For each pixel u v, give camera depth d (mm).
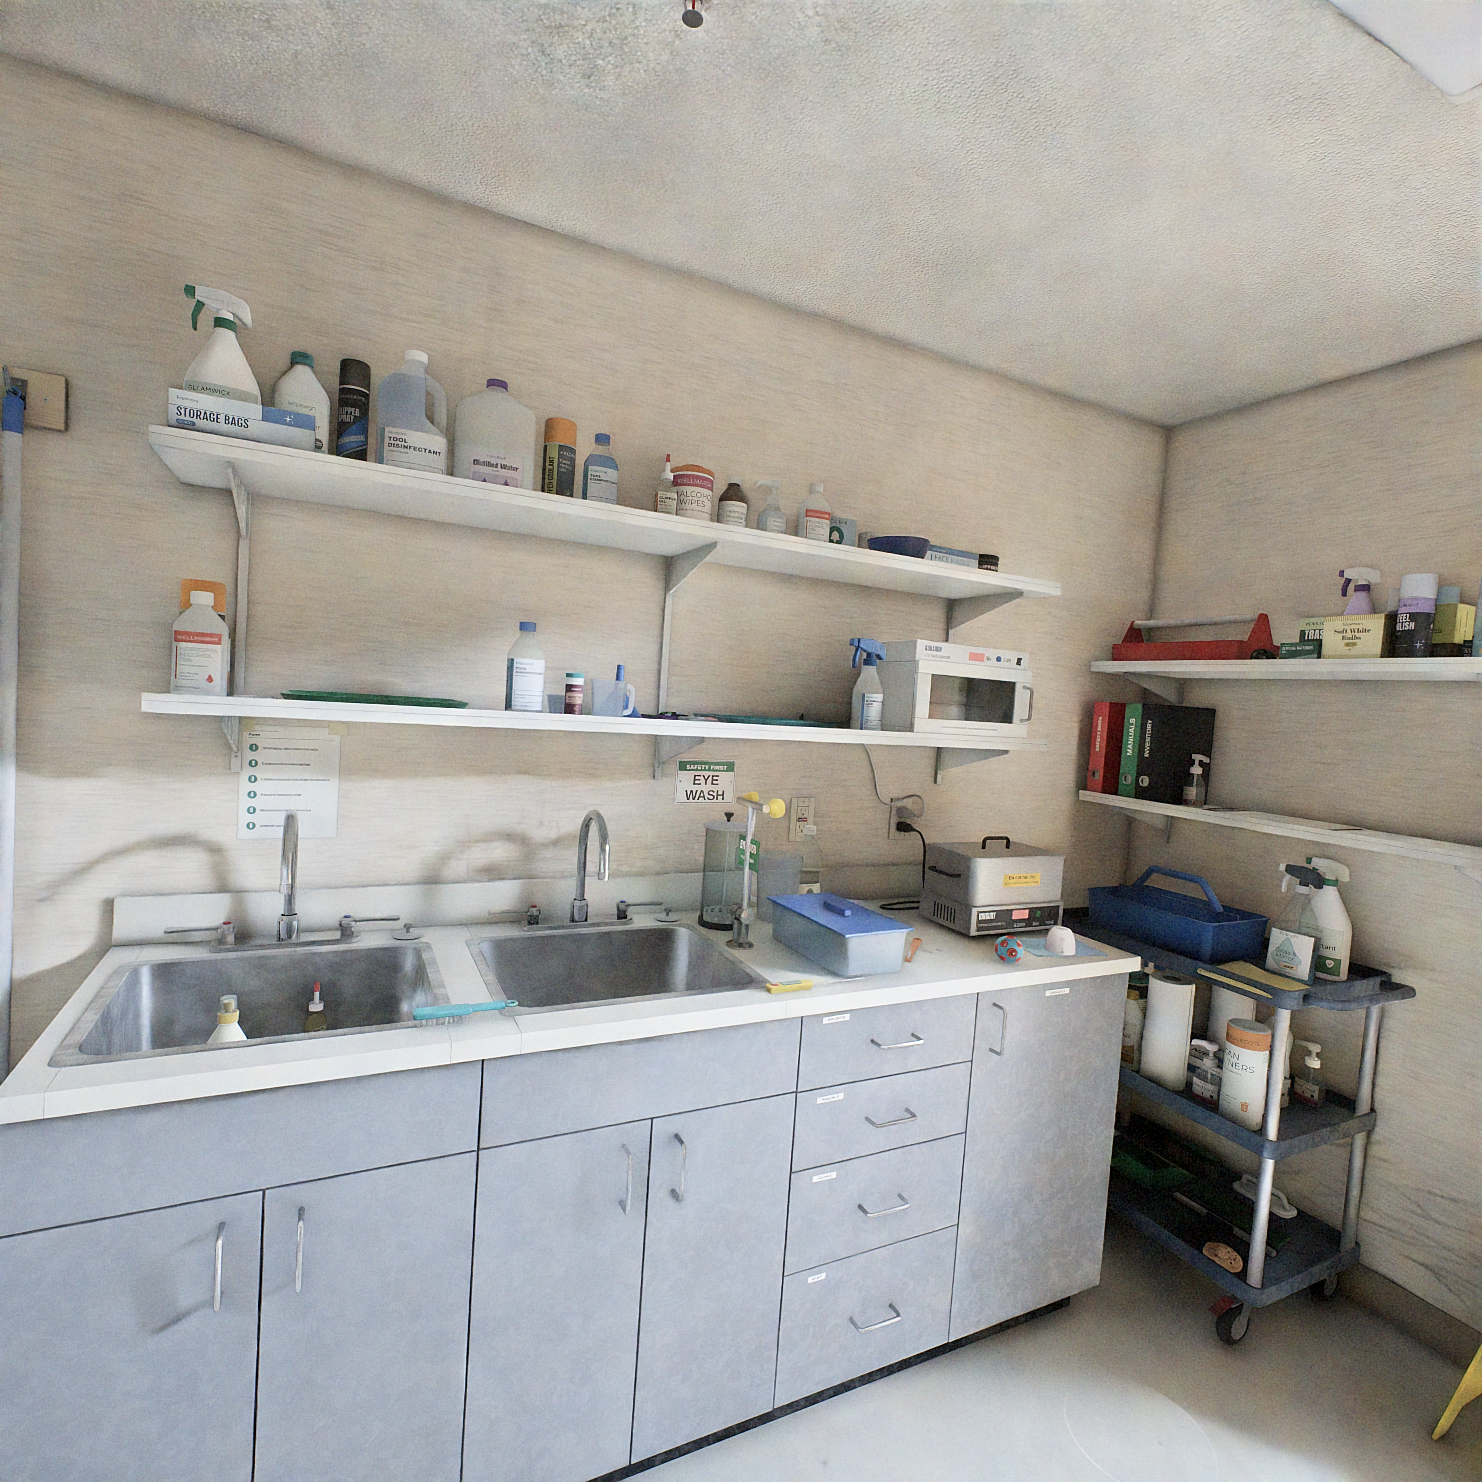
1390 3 982
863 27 1161
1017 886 1953
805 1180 1513
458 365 1671
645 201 1609
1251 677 2304
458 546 1699
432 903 1712
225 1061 1076
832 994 1479
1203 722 2421
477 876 1769
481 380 1693
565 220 1694
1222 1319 1881
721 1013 1376
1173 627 2601
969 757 2203
